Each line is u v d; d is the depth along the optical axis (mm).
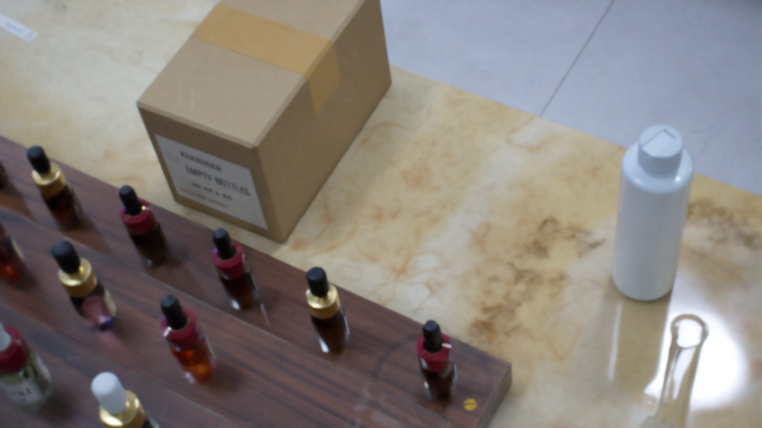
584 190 992
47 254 882
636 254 870
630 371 886
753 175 2119
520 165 1015
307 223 1000
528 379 890
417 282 953
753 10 2364
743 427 850
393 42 2411
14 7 1204
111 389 621
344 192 1016
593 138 1025
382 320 900
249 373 803
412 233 983
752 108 2212
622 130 2211
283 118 913
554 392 882
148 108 923
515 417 873
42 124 1101
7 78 1142
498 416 874
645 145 800
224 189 961
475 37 2396
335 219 1000
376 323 898
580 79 2299
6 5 1207
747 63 2281
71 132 1091
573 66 2321
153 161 1059
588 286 935
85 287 791
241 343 818
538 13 2419
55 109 1111
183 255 955
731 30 2337
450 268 958
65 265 773
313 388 791
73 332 837
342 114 1008
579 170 1005
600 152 1015
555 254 956
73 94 1120
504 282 945
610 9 2406
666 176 808
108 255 963
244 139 891
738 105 2220
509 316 925
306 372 799
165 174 995
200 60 946
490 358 870
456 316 930
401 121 1059
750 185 2106
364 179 1023
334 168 1033
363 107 1043
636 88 2271
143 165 1058
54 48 1161
